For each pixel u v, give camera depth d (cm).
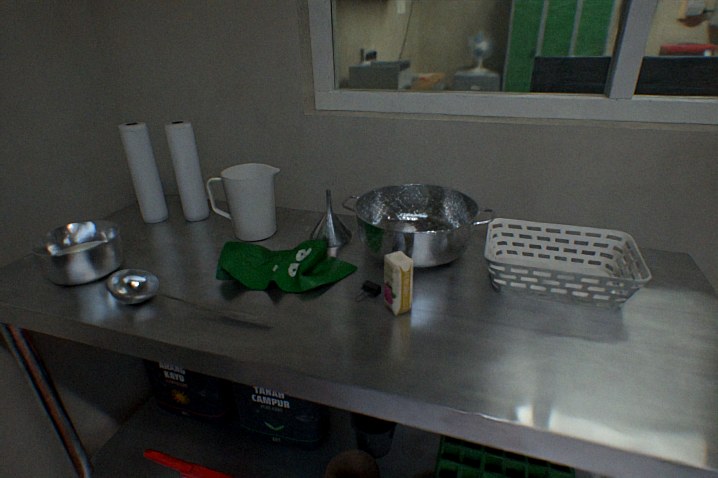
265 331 71.6
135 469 115.3
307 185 116.0
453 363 63.9
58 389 118.5
